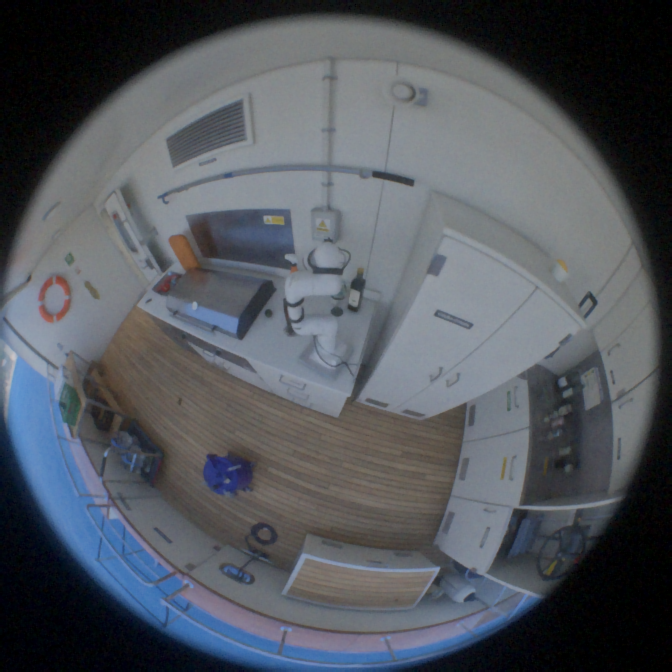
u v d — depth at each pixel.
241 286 1.047
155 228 1.121
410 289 0.654
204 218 0.967
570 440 0.503
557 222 0.281
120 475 0.810
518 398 0.931
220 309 0.966
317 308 1.124
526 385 0.882
